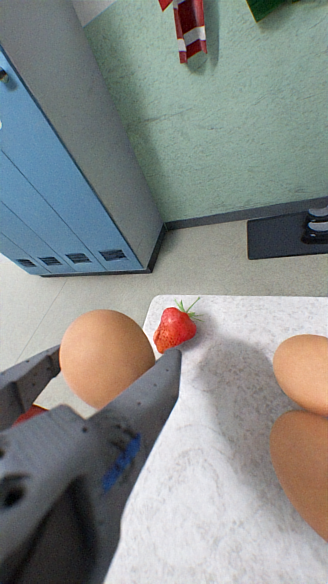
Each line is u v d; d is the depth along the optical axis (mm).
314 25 661
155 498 130
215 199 1257
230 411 142
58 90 696
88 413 939
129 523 128
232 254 1185
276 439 102
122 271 1415
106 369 79
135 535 123
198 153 1065
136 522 127
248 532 108
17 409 80
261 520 109
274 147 961
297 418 102
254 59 752
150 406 63
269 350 156
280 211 1210
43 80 647
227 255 1195
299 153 956
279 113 858
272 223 1207
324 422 98
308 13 646
